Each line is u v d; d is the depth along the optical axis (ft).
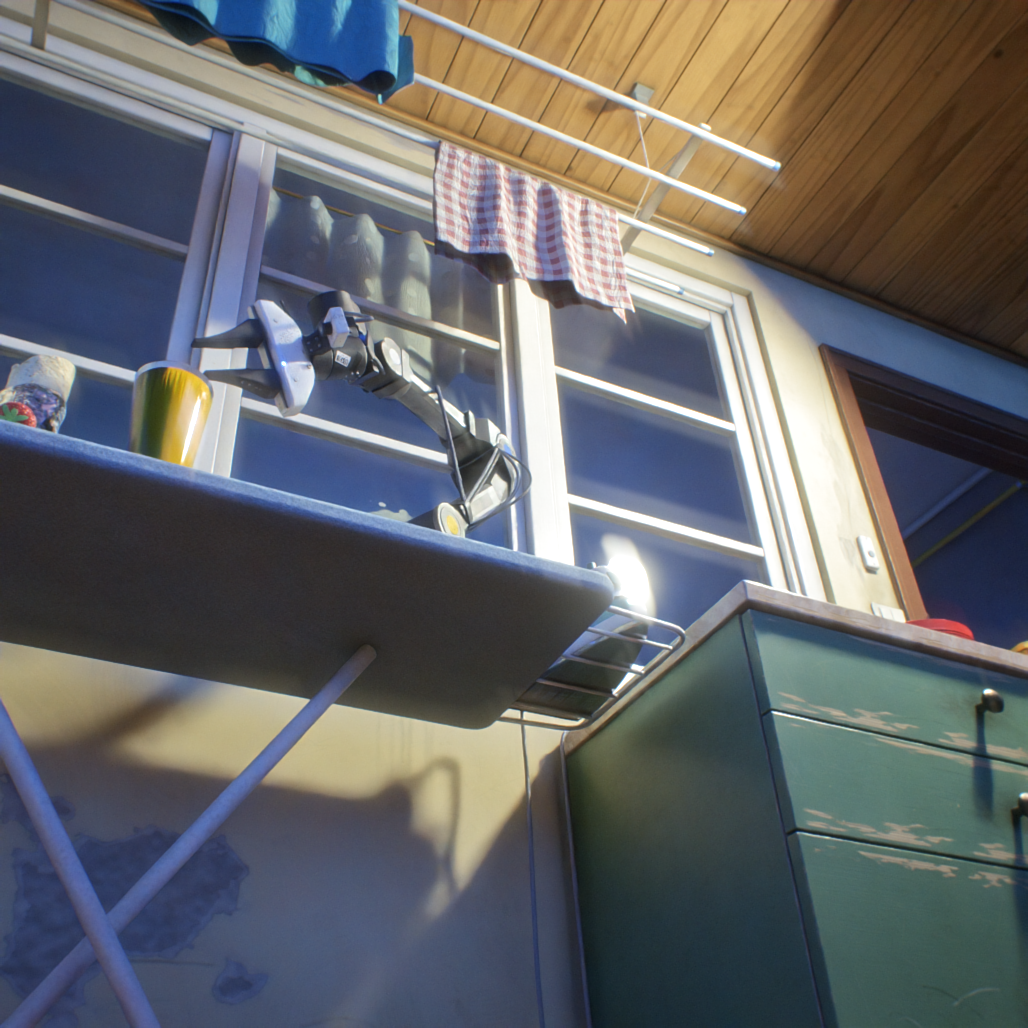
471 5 7.248
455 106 7.844
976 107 7.928
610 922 4.560
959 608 12.224
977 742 4.290
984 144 8.179
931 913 3.675
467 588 3.922
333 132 7.456
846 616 4.336
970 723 4.339
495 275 6.306
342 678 4.079
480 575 3.856
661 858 4.318
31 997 3.062
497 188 6.480
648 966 4.232
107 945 3.028
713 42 7.489
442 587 3.913
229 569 3.796
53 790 4.163
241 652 4.259
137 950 3.967
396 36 5.435
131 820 4.224
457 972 4.436
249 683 4.462
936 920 3.667
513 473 5.262
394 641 4.213
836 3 7.283
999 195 8.553
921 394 8.805
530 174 8.238
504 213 6.350
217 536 3.639
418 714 4.715
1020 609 11.447
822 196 8.529
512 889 4.756
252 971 4.097
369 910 4.426
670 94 7.799
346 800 4.660
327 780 4.675
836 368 8.458
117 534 3.619
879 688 4.223
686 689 4.429
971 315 9.570
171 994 3.933
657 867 4.330
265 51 5.216
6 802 4.064
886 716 4.147
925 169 8.347
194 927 4.097
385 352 4.642
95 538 3.635
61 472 3.355
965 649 4.549
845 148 8.185
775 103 7.873
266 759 3.762
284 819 4.492
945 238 8.883
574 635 4.202
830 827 3.700
